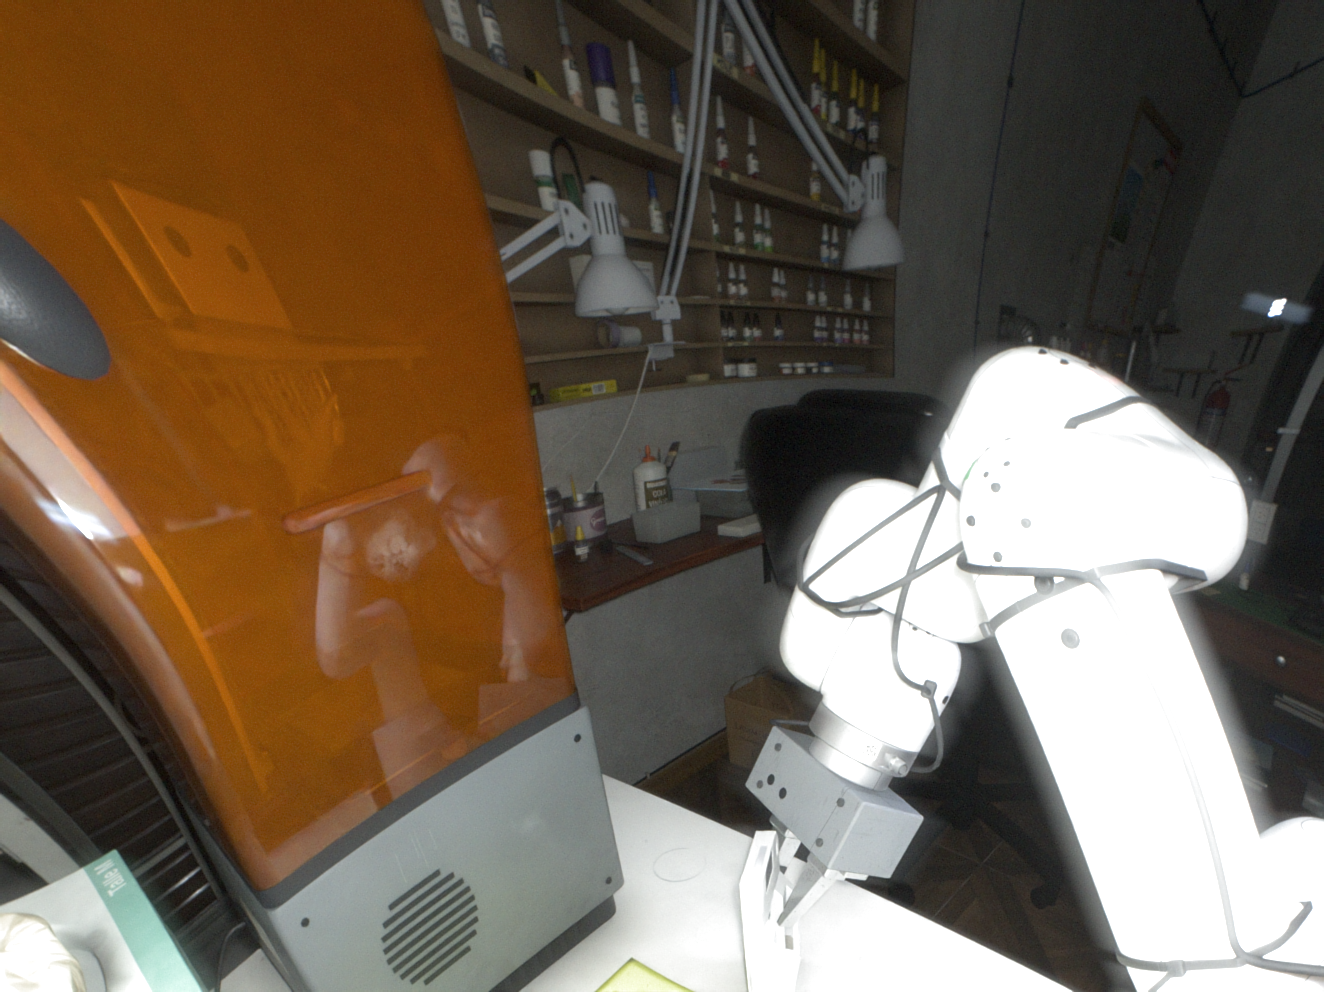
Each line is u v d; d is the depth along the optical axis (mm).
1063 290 2429
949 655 462
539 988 630
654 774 2055
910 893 1723
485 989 570
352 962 455
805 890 560
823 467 978
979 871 1844
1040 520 213
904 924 668
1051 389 257
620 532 1424
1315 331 4911
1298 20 2885
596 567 1227
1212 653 1493
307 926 413
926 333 1917
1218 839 228
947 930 662
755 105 1165
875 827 505
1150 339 3286
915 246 1691
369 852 431
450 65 842
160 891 1218
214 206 307
